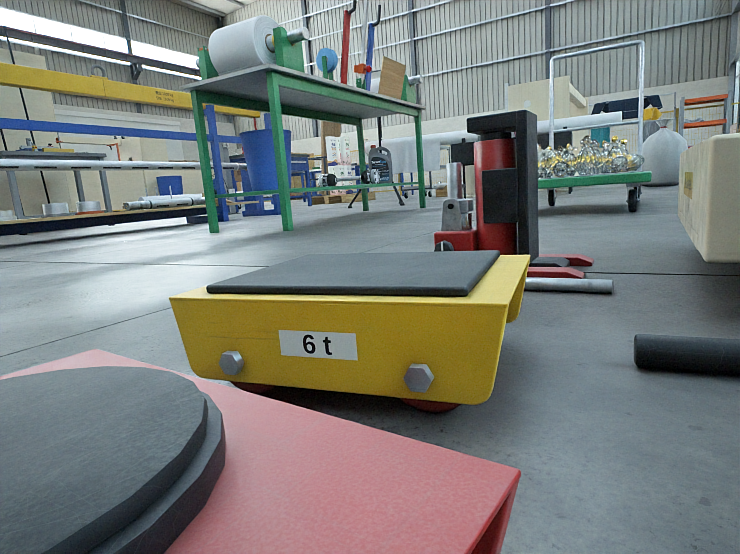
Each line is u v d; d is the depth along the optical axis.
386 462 0.167
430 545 0.127
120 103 22.617
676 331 0.529
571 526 0.247
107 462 0.142
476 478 0.154
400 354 0.358
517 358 0.484
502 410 0.377
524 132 0.851
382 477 0.158
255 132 2.693
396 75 3.421
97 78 3.365
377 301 0.357
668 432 0.328
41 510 0.121
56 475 0.137
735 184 0.510
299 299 0.383
